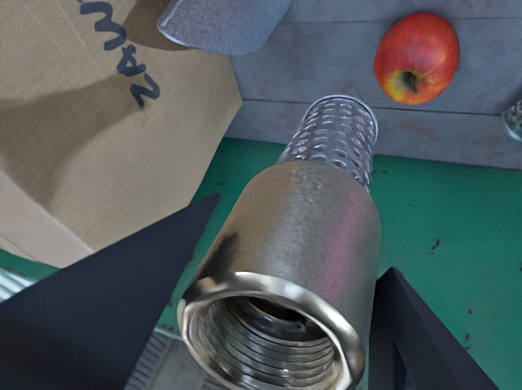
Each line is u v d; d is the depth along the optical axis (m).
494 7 0.304
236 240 0.091
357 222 0.101
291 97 0.461
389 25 0.350
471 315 0.340
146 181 0.360
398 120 0.423
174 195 0.398
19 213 0.305
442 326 0.093
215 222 0.475
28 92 0.255
